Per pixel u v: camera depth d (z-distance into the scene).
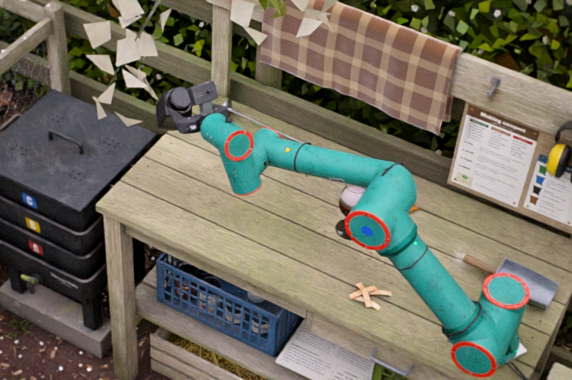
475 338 2.694
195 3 3.506
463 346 2.708
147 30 4.293
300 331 3.593
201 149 3.433
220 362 3.772
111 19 4.376
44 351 3.914
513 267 3.126
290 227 3.223
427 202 3.333
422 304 3.051
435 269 2.665
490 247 3.219
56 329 3.929
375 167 2.746
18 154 3.509
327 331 3.103
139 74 1.632
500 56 3.451
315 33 3.215
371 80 3.222
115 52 4.137
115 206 3.238
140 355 3.930
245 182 2.828
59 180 3.440
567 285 3.134
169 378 3.867
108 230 3.320
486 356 2.690
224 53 3.497
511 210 3.385
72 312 3.913
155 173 3.345
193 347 3.810
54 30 3.789
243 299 3.699
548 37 3.317
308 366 3.497
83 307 3.795
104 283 3.719
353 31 3.143
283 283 3.071
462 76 3.068
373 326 2.985
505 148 3.162
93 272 3.641
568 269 3.178
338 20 3.145
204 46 4.110
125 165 3.507
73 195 3.398
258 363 3.526
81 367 3.872
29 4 3.802
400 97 3.196
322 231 3.220
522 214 3.373
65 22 3.868
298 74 3.346
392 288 3.084
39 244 3.605
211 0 3.356
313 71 3.306
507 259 3.124
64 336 3.931
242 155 2.783
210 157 3.410
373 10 4.338
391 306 3.038
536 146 3.104
